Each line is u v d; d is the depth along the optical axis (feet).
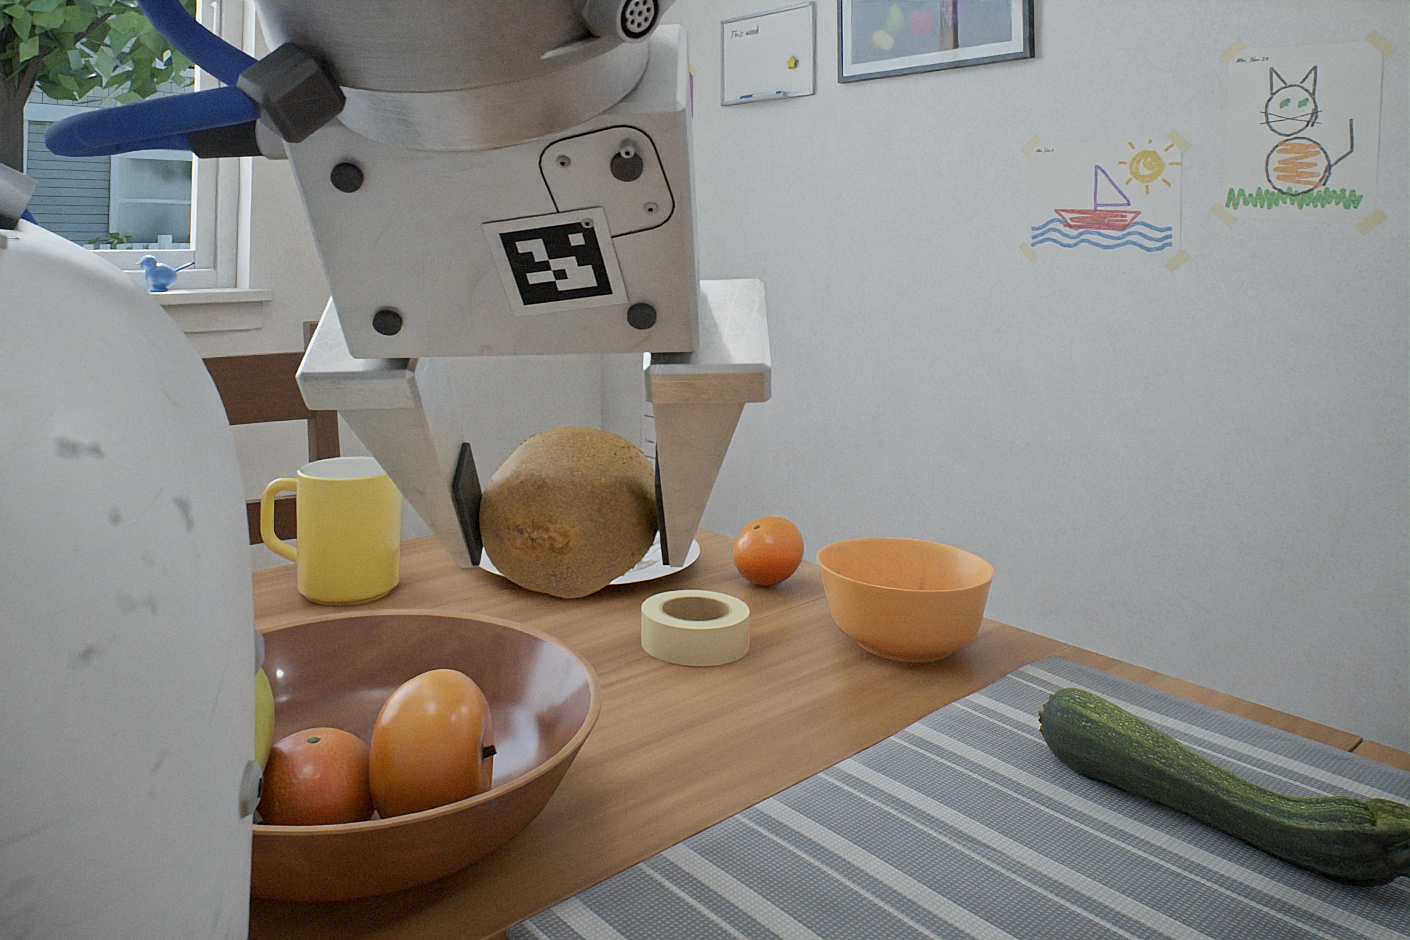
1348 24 5.285
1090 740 1.738
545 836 1.611
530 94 0.565
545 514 0.847
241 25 8.044
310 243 8.072
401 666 1.953
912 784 1.747
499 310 0.703
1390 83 5.138
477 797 1.347
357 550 2.600
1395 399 5.074
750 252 8.419
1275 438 5.468
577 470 0.868
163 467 0.376
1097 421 6.197
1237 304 5.634
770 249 8.253
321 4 0.517
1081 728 1.756
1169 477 5.870
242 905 0.410
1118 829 1.625
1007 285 6.677
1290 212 5.452
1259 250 5.561
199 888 0.372
